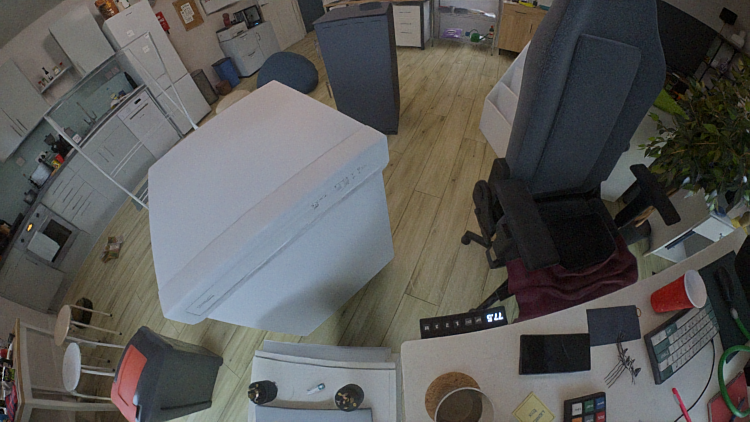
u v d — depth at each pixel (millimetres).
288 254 550
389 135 1830
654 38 284
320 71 2827
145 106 1845
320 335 1051
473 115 1872
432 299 1091
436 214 1366
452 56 2674
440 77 2331
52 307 1100
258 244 414
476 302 1046
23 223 798
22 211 923
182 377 710
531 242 472
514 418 248
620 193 1114
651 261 909
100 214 1667
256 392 383
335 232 647
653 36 282
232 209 442
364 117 1726
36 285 922
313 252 625
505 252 640
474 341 336
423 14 2454
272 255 462
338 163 474
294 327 833
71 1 753
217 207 452
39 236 953
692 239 723
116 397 450
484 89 2116
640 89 400
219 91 2966
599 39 338
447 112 1930
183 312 350
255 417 421
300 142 533
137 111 1775
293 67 2261
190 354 773
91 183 1508
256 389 392
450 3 2616
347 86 1508
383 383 462
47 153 1043
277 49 3450
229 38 2657
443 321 389
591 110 477
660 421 141
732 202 394
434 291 1113
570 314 323
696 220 554
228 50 2860
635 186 1026
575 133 539
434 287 1125
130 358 566
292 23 3744
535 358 291
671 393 161
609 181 1098
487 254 774
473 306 1038
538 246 464
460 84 2206
